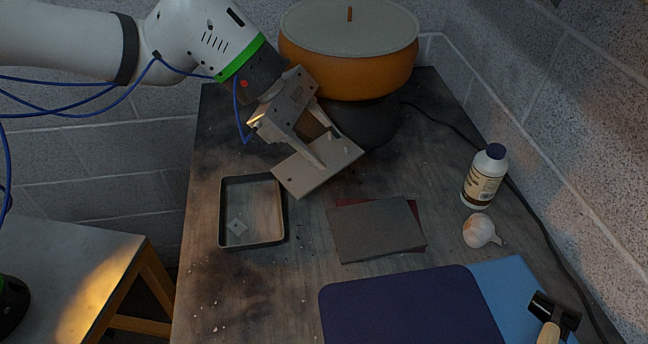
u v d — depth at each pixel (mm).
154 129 1073
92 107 991
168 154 1145
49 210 1224
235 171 760
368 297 571
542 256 632
